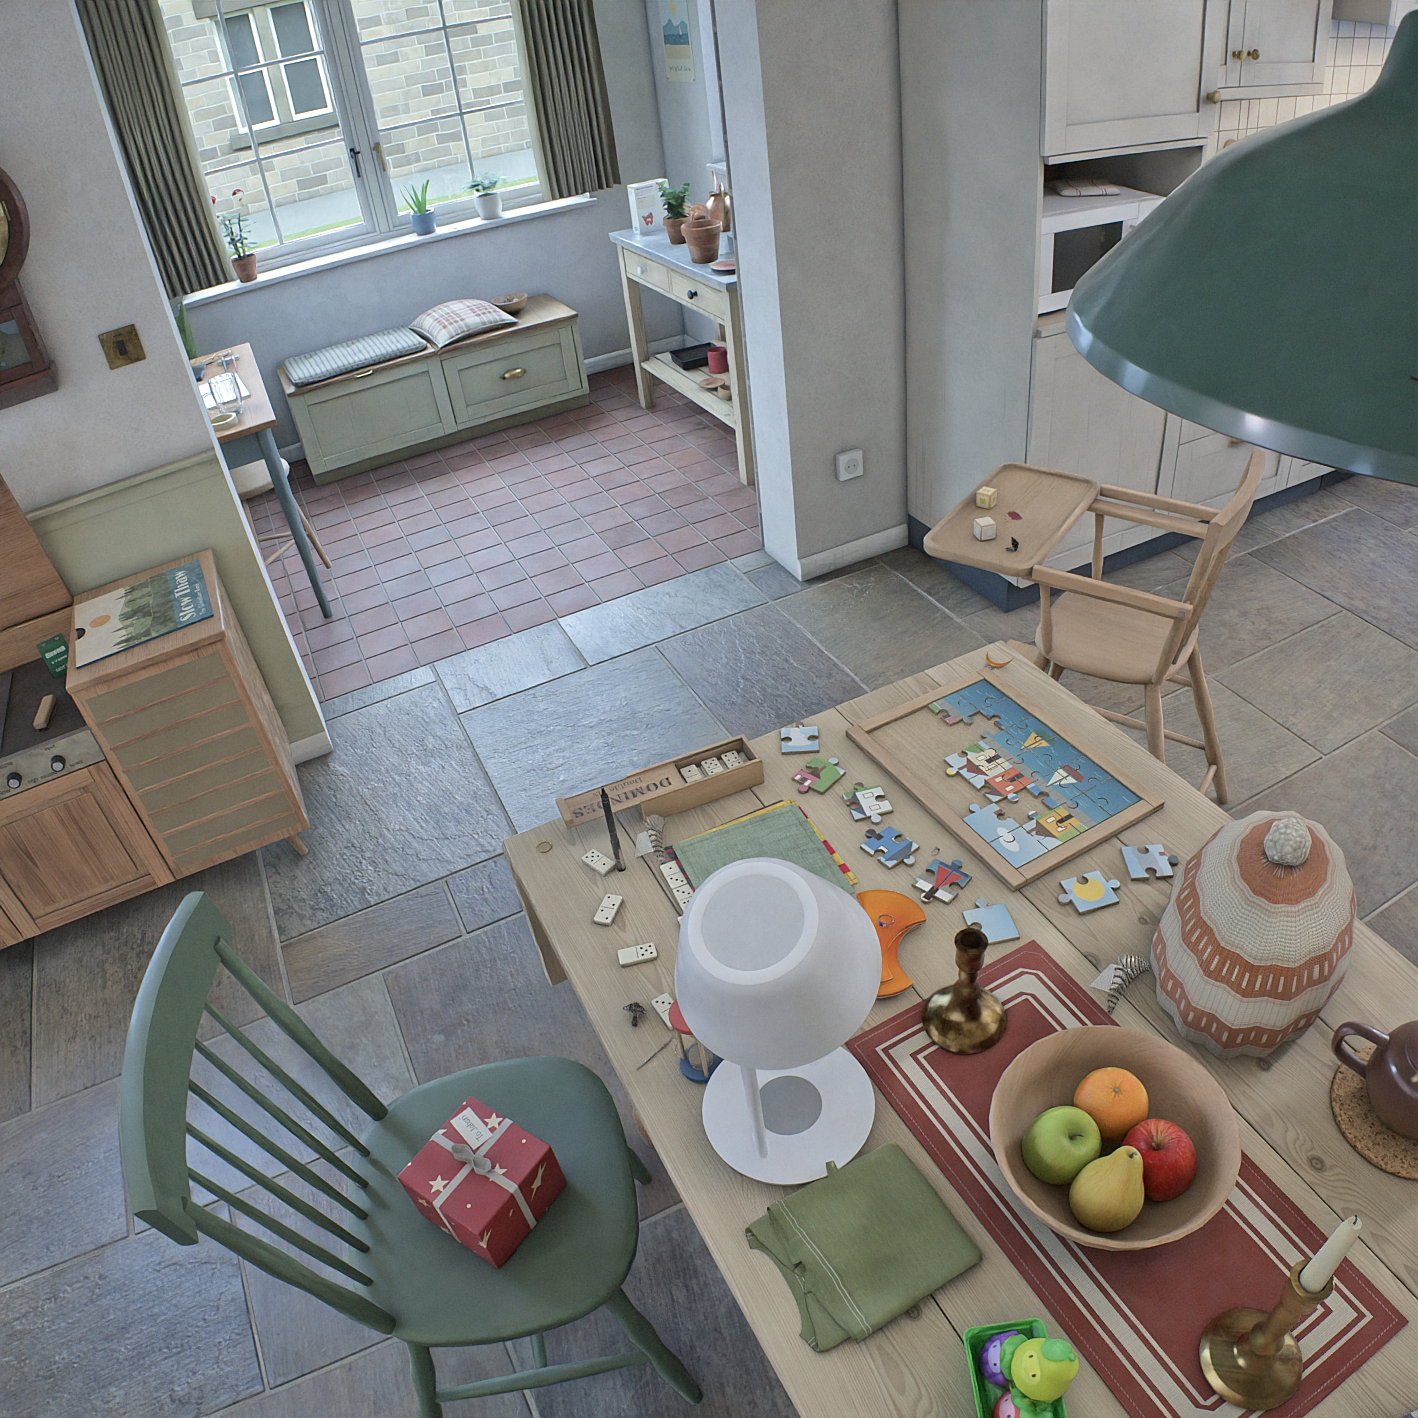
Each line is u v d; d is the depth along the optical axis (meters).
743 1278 1.003
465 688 3.162
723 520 3.831
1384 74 0.435
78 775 2.187
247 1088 1.258
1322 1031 1.141
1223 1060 1.131
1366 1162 1.010
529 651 3.283
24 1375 1.626
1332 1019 1.151
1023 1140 1.031
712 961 0.893
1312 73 2.862
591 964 1.336
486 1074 1.571
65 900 2.333
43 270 2.016
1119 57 2.257
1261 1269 0.940
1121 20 2.203
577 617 3.410
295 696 2.846
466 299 4.561
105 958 2.424
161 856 2.387
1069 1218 0.988
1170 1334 0.906
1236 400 0.430
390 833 2.689
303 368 4.243
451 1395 1.441
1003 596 3.174
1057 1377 0.807
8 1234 1.851
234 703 2.275
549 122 4.362
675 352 4.569
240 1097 2.090
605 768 2.810
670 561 3.633
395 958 2.358
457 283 4.675
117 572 2.435
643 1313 1.691
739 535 3.731
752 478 4.021
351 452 4.432
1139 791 1.462
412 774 2.867
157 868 2.402
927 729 1.624
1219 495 3.297
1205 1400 0.853
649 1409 1.564
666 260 3.874
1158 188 2.716
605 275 4.974
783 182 2.693
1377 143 0.418
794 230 2.785
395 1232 1.382
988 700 1.656
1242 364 0.431
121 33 3.411
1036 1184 1.020
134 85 3.540
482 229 4.568
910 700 1.692
